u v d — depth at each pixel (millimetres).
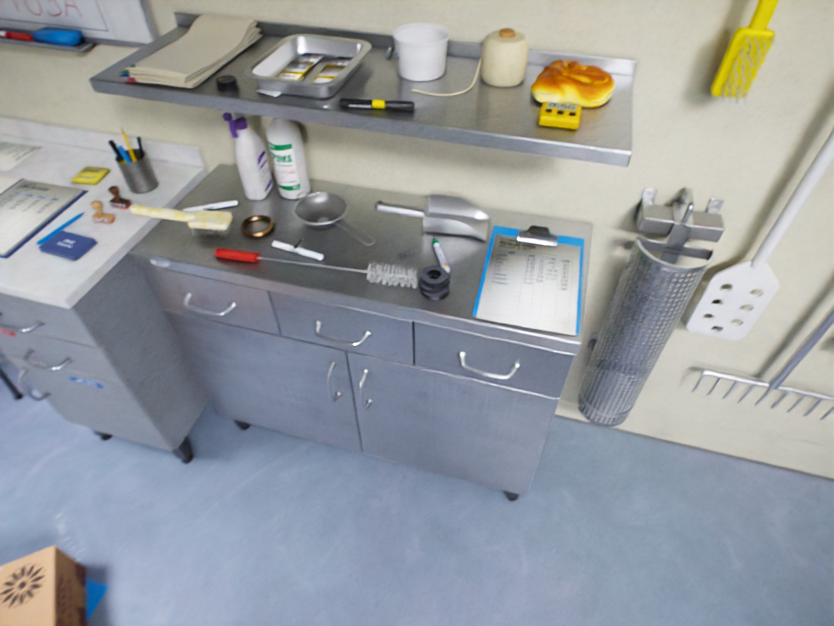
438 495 1792
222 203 1402
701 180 1214
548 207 1375
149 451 1905
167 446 1697
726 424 1782
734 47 931
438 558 1652
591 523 1727
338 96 1020
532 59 1117
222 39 1171
